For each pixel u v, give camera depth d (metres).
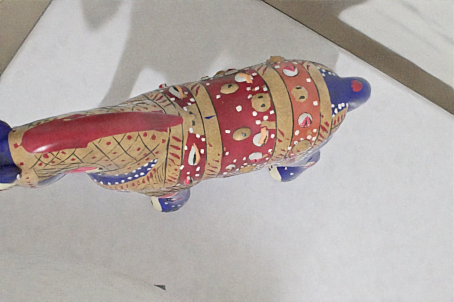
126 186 0.266
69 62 0.335
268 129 0.262
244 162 0.270
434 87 0.376
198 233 0.326
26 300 0.083
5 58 0.864
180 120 0.253
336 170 0.337
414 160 0.341
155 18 0.342
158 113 0.247
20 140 0.229
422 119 0.345
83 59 0.335
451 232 0.336
